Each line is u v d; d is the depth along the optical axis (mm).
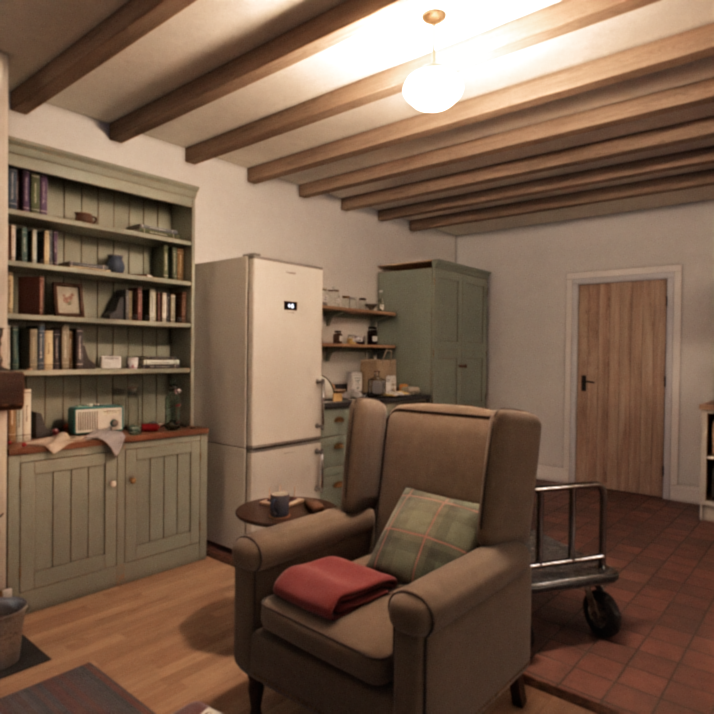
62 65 2591
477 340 5622
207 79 2768
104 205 3365
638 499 5076
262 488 3499
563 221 5693
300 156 3839
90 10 2276
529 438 1982
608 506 4825
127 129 3267
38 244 3004
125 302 3327
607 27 2347
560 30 2212
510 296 6060
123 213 3455
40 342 2942
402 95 2988
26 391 2879
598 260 5477
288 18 2313
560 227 5713
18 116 3036
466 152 3617
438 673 1508
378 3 2087
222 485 3619
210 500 3702
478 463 2123
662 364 5123
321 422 3809
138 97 3052
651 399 5182
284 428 3628
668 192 4682
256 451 3456
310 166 3840
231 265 3554
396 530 2081
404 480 2312
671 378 5062
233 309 3542
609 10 2080
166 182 3374
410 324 5158
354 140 3530
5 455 2643
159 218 3637
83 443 2903
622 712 2032
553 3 2192
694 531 4161
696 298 4948
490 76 2772
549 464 5792
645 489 5216
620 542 3893
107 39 2317
